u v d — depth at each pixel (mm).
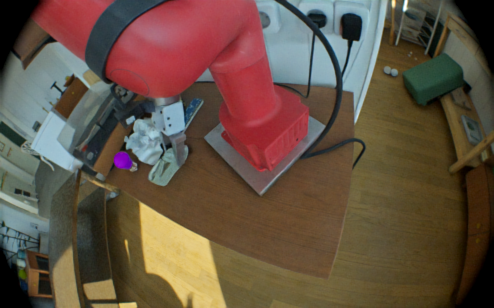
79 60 588
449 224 511
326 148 313
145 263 905
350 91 360
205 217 313
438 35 799
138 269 893
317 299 618
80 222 1022
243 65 177
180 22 80
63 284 482
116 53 71
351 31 205
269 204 295
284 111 263
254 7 137
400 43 1252
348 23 195
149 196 369
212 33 102
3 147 1626
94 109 520
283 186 303
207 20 93
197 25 89
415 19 897
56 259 579
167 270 857
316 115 352
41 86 985
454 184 583
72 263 536
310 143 313
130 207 1140
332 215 257
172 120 295
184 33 84
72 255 559
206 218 311
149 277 853
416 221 617
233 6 109
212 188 337
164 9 71
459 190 551
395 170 779
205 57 109
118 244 1016
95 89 796
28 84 801
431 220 578
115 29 58
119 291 831
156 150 428
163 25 73
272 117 262
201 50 101
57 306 406
